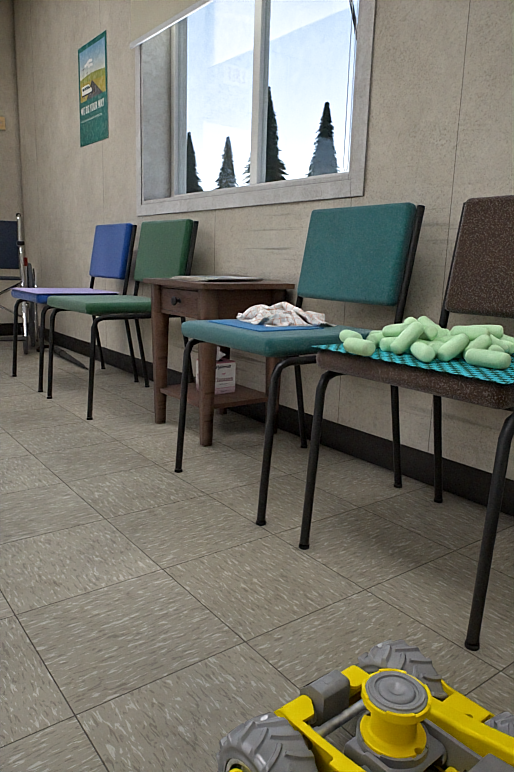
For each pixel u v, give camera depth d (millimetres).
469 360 1109
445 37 1645
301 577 1272
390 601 1192
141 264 2877
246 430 2368
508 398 974
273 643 1049
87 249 3815
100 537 1424
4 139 4628
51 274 4407
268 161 37663
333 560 1350
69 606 1139
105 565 1295
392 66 1796
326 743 681
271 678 960
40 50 4137
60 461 1941
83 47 3555
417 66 1726
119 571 1273
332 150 34078
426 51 1697
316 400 1344
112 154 3389
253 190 2390
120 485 1753
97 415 2519
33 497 1646
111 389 3024
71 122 3821
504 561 1372
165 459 1994
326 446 2194
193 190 46565
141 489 1728
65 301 2533
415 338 1216
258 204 2364
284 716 737
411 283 1818
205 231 2700
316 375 2201
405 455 1900
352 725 868
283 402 2371
